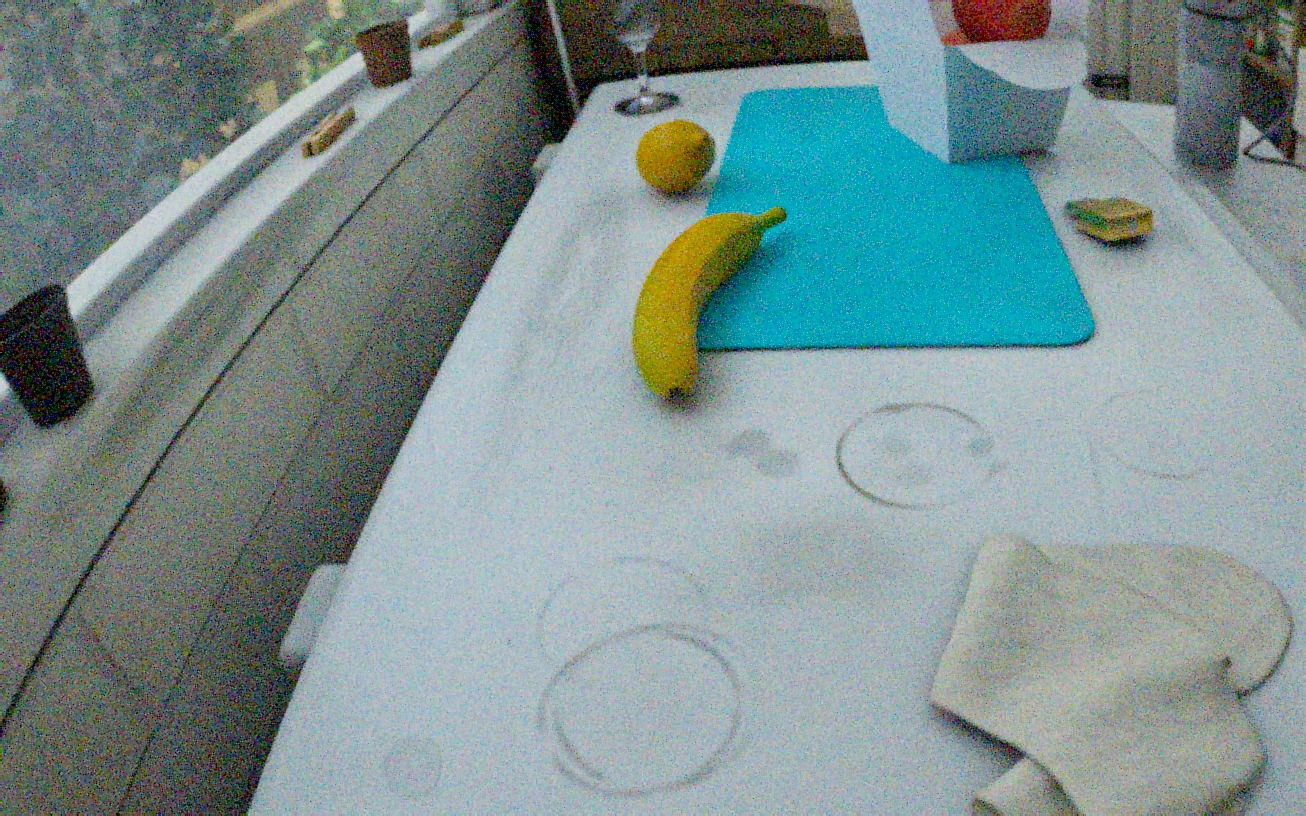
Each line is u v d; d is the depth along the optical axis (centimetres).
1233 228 51.4
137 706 30.0
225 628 37.2
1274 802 20.1
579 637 30.5
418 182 62.7
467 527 35.9
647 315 41.2
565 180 65.2
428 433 41.6
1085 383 37.8
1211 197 55.5
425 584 33.5
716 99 76.8
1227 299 41.7
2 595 23.5
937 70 53.4
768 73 82.0
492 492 37.5
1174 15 221.0
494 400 43.0
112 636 29.2
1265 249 79.7
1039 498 32.6
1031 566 28.6
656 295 42.4
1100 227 46.9
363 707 28.8
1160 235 48.1
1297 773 20.6
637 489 36.4
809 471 35.9
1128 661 24.4
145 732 30.1
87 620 27.9
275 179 48.2
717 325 45.1
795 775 25.0
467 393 43.8
